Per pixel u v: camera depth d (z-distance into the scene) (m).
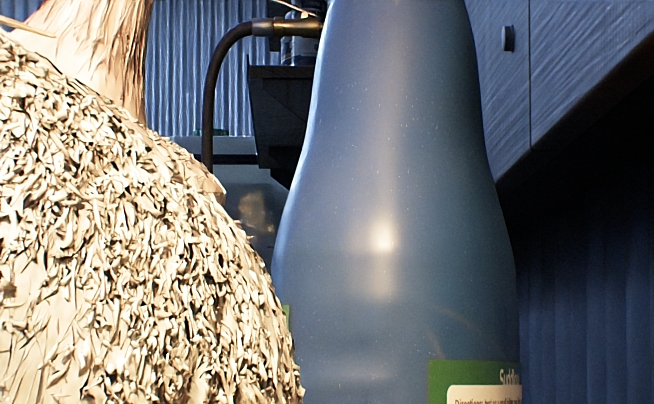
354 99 0.338
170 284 0.204
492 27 0.989
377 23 0.345
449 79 0.344
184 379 0.201
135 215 0.203
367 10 0.347
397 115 0.334
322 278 0.323
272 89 3.191
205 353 0.207
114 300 0.194
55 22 0.234
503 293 0.347
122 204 0.202
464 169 0.340
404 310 0.319
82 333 0.190
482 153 0.359
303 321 0.324
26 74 0.205
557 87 0.750
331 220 0.326
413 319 0.319
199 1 8.548
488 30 1.009
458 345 0.325
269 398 0.221
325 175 0.332
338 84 0.342
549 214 1.518
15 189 0.190
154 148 0.222
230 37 1.633
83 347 0.189
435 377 0.319
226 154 4.668
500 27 0.952
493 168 0.983
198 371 0.206
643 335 1.126
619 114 0.921
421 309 0.320
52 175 0.195
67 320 0.189
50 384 0.187
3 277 0.185
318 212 0.328
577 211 1.367
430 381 0.319
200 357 0.205
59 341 0.188
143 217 0.205
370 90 0.337
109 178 0.203
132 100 0.237
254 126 3.797
